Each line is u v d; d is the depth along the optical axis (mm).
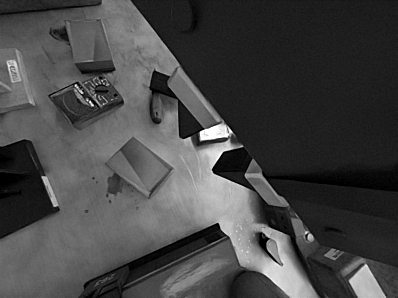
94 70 298
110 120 287
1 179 206
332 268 239
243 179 86
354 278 223
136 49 337
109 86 277
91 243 235
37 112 266
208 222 277
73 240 232
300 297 276
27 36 296
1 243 215
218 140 294
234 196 298
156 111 281
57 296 213
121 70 317
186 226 268
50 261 221
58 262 222
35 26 304
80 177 255
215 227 269
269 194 75
